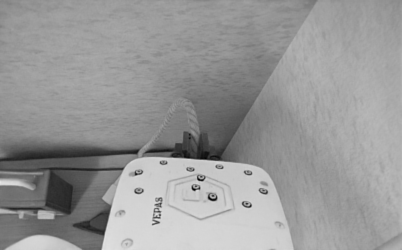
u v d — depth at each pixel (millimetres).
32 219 503
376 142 192
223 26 271
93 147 556
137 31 269
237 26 273
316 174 268
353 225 220
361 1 201
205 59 318
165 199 137
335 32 229
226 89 384
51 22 251
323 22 244
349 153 220
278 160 352
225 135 549
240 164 171
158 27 266
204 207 133
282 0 248
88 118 435
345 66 219
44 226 500
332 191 244
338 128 231
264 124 392
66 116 422
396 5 174
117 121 453
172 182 149
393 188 181
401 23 170
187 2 241
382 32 184
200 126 498
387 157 184
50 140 505
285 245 117
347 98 218
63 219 506
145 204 133
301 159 295
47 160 540
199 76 350
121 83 351
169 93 383
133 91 371
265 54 318
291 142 315
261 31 282
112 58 304
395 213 181
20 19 245
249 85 379
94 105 398
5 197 400
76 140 515
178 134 526
